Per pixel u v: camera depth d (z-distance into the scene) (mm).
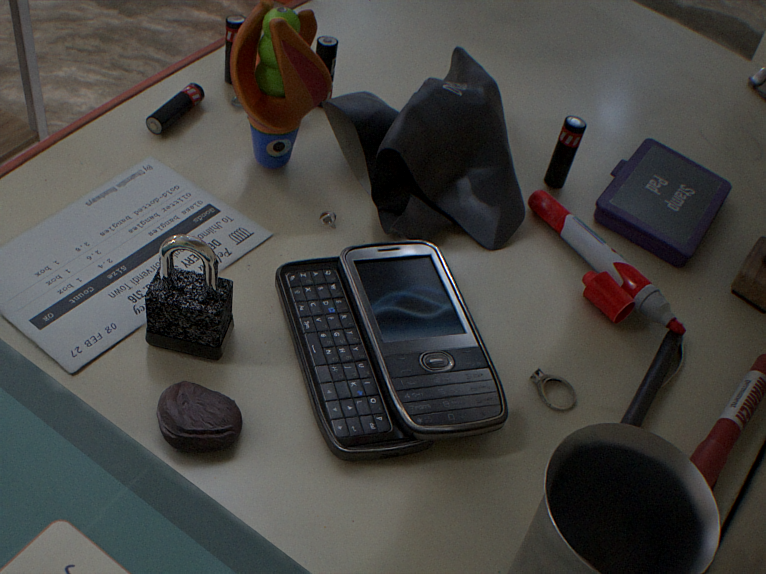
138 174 498
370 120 471
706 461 381
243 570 342
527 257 470
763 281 446
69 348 427
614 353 435
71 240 469
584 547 367
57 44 2129
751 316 455
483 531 379
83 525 351
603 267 452
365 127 471
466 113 447
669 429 411
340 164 508
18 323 435
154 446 400
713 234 491
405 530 379
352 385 406
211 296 397
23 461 366
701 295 462
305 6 614
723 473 398
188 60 567
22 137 1534
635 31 627
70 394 384
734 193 516
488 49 591
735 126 561
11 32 2170
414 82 560
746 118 569
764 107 581
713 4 2475
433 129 442
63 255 462
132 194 489
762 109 579
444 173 464
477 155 460
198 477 392
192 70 561
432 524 381
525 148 525
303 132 524
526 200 497
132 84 2021
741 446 407
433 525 381
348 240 472
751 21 2439
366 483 391
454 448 402
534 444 404
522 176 509
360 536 377
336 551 374
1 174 501
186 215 479
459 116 447
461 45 592
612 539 352
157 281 404
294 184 497
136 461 367
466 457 399
